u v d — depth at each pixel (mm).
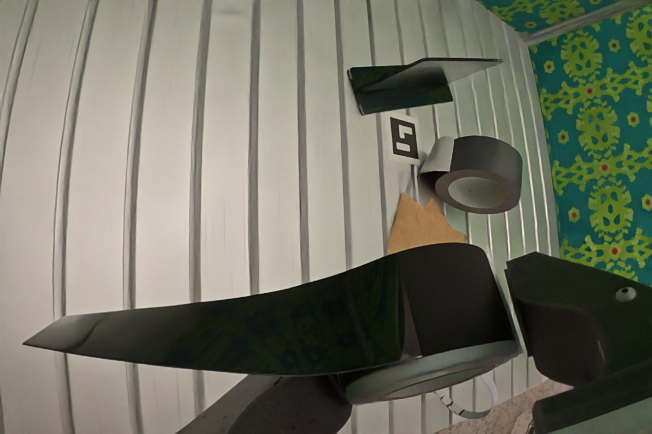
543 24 857
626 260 737
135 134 371
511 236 721
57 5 319
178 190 378
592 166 805
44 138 308
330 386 110
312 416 106
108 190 339
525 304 88
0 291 271
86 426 295
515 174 527
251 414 97
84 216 323
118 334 91
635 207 729
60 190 323
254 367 89
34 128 303
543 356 90
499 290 105
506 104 790
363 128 531
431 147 611
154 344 89
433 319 93
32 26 304
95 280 322
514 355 102
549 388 2445
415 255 100
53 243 305
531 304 86
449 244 102
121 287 335
